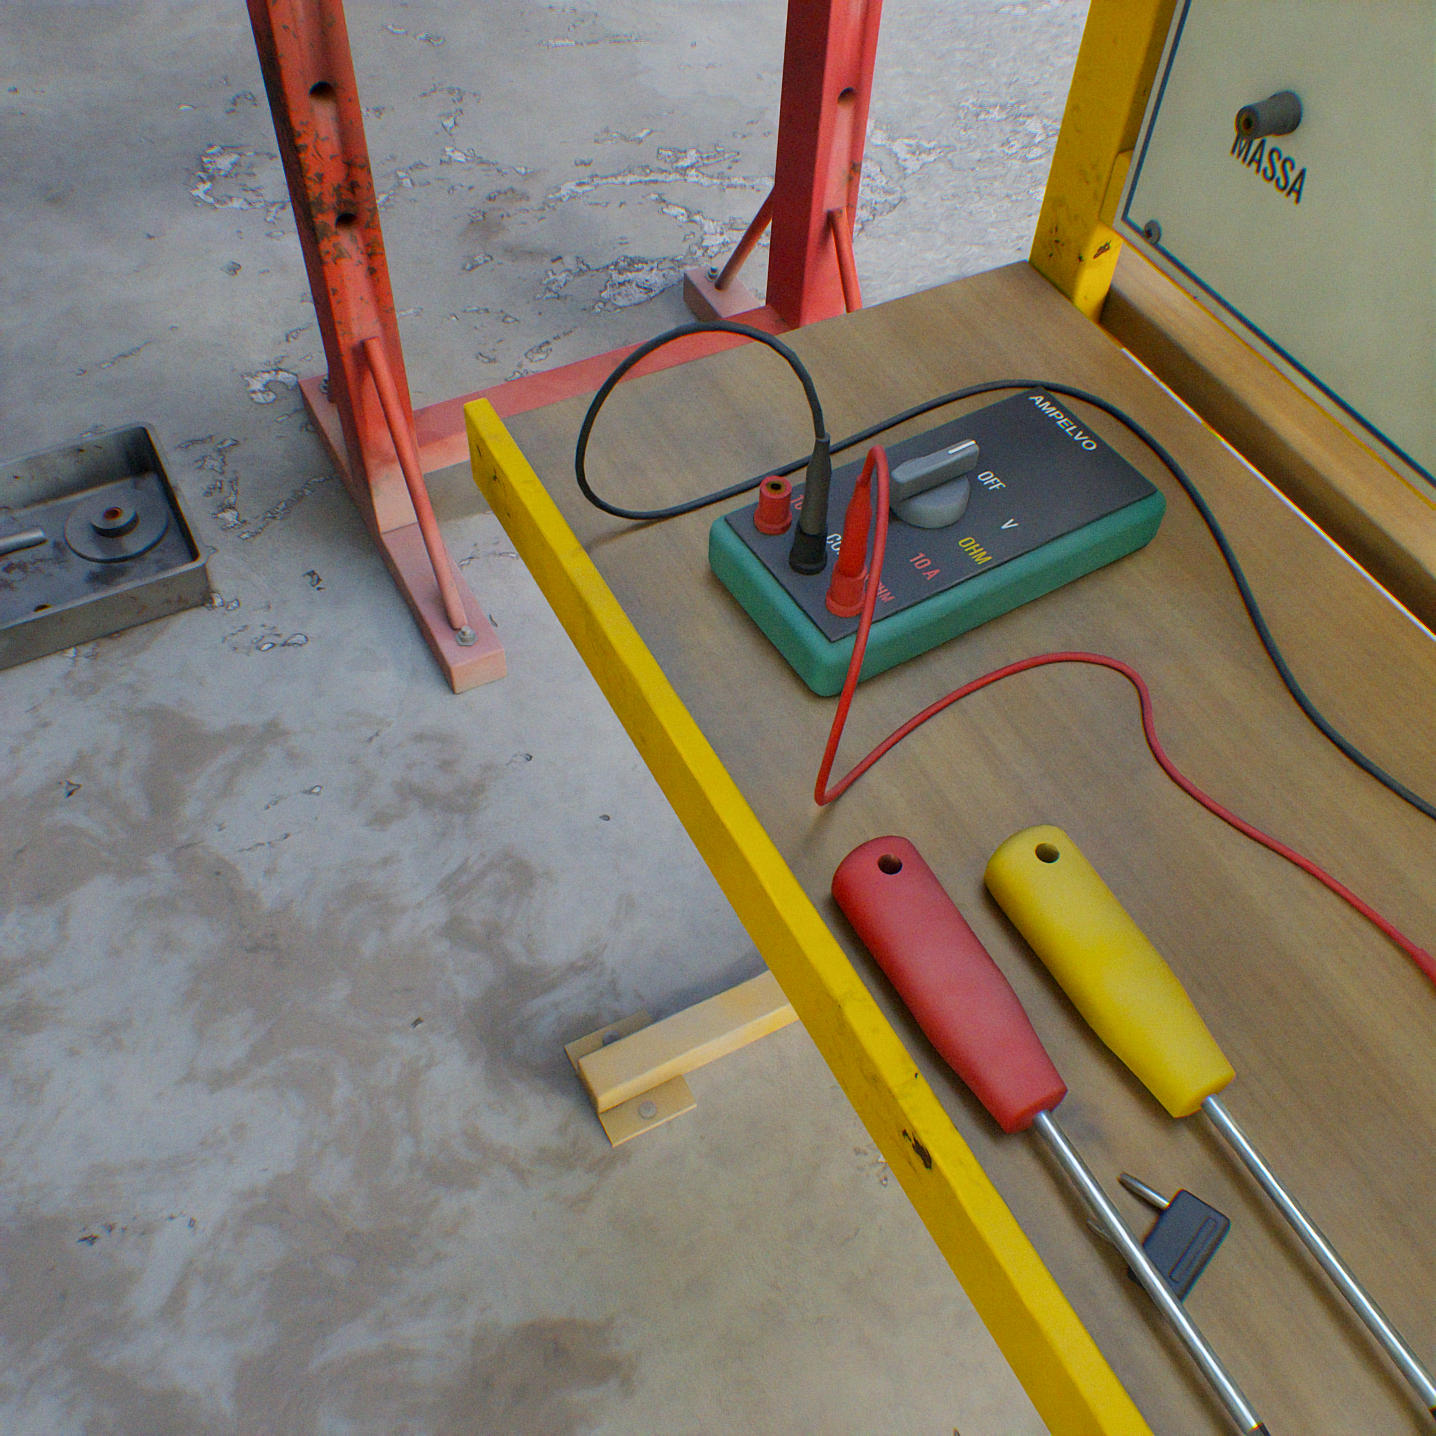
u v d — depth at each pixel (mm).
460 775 1417
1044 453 594
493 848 1366
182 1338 1088
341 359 1367
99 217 1968
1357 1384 405
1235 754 542
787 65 1446
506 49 2285
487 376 1791
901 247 1992
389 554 1538
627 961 1297
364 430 1439
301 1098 1207
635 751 1442
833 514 568
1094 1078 459
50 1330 1088
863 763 528
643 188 2058
